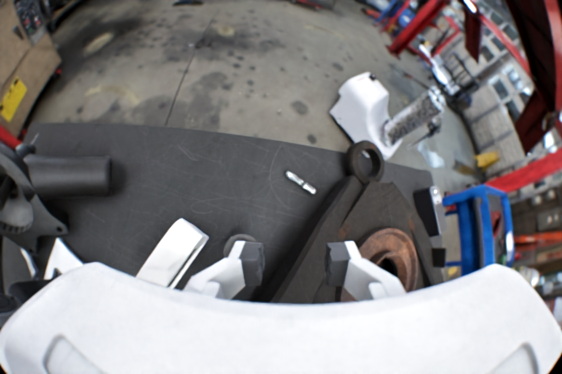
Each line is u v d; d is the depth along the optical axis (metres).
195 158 0.218
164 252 0.110
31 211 0.089
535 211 1.415
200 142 0.227
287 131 1.310
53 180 0.098
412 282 0.208
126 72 1.081
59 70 0.786
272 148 0.254
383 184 0.232
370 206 0.218
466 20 1.310
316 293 0.166
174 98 1.138
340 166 0.279
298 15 2.090
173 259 0.111
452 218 1.691
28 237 0.083
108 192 0.149
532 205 1.517
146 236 0.173
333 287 0.181
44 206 0.094
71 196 0.120
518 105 1.761
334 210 0.203
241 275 0.084
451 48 3.379
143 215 0.179
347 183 0.228
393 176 0.312
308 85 1.550
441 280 0.212
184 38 1.356
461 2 1.053
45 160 0.094
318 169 0.265
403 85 2.288
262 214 0.221
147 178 0.192
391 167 0.318
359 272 0.071
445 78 4.037
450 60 3.557
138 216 0.176
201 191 0.208
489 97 2.575
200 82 1.239
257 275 0.085
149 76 1.132
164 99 1.112
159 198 0.191
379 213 0.220
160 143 0.210
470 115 3.244
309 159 0.266
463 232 0.470
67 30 0.965
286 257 0.195
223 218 0.206
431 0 1.514
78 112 0.865
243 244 0.094
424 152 1.848
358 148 0.258
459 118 3.086
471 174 2.358
